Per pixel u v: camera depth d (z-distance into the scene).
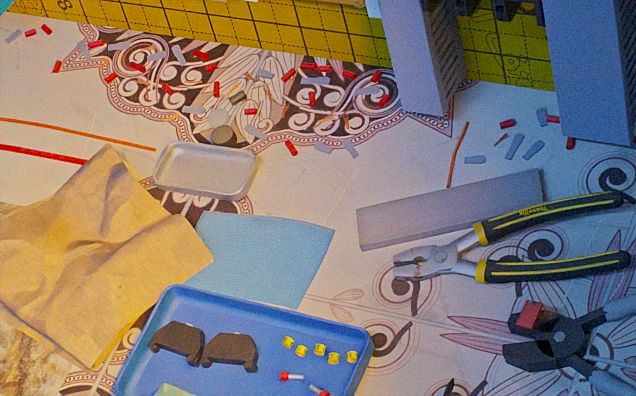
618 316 1.371
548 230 1.449
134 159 1.629
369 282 1.471
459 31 1.525
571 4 1.364
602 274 1.409
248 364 1.443
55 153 1.663
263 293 1.496
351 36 1.592
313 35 1.613
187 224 1.538
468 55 1.542
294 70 1.627
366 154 1.551
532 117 1.521
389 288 1.462
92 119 1.674
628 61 1.409
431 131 1.545
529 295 1.418
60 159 1.650
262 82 1.638
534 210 1.435
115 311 1.496
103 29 1.741
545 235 1.447
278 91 1.625
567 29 1.384
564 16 1.376
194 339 1.473
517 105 1.534
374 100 1.585
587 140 1.490
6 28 1.783
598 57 1.391
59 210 1.616
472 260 1.454
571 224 1.445
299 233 1.521
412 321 1.436
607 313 1.371
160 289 1.520
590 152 1.482
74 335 1.501
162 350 1.488
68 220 1.606
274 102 1.619
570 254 1.429
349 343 1.437
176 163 1.605
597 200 1.420
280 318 1.466
